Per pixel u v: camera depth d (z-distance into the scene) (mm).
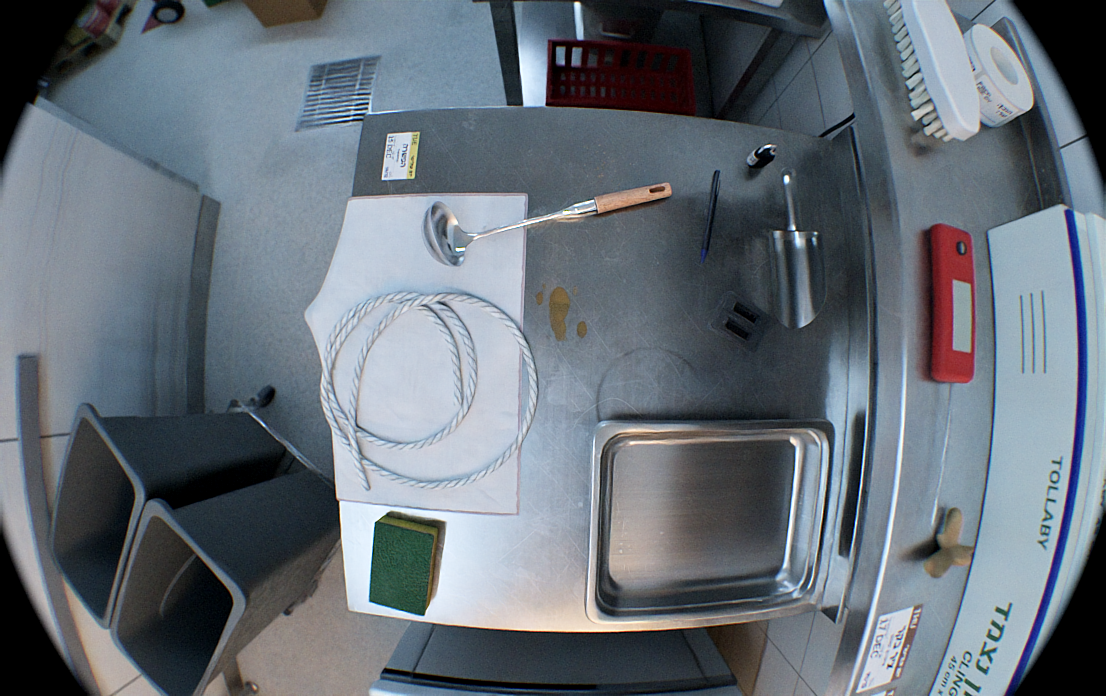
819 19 723
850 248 693
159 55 1679
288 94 1658
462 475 701
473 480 690
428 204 716
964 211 311
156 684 708
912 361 306
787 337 707
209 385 1609
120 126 1664
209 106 1658
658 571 674
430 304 702
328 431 1601
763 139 720
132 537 725
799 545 652
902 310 309
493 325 708
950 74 265
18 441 685
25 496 679
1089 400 204
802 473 668
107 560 894
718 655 896
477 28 1659
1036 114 286
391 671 811
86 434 771
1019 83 263
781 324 708
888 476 312
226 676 1449
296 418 1603
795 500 673
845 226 705
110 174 1006
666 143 720
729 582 669
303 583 1299
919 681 293
